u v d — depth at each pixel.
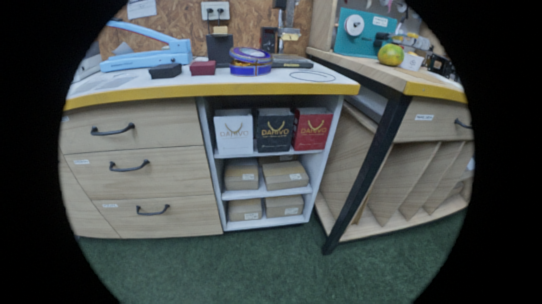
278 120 0.595
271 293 0.768
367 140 0.640
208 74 0.501
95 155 0.542
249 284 0.797
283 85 0.465
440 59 0.515
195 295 0.741
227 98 1.013
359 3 0.805
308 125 0.622
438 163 0.721
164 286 0.754
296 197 0.972
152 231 0.828
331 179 0.933
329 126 0.637
